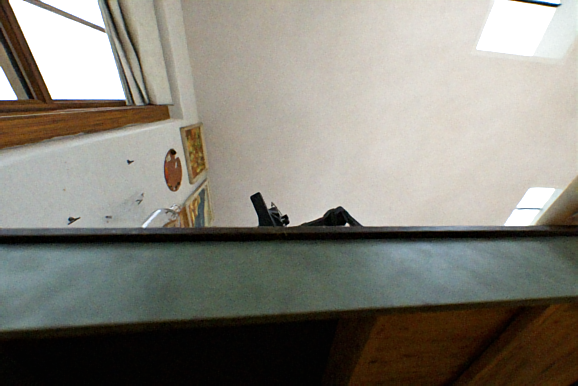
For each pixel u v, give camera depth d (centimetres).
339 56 199.8
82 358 57.4
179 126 168.3
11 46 71.3
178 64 164.6
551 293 35.9
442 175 278.1
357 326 45.1
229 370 69.4
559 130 264.3
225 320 28.4
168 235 40.9
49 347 53.6
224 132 221.0
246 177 249.0
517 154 274.7
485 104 237.6
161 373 65.7
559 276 40.0
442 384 62.0
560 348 58.4
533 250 47.3
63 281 31.5
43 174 68.1
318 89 211.5
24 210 63.1
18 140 70.7
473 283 36.8
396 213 301.4
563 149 278.9
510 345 46.2
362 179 267.9
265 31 184.2
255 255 39.6
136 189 115.8
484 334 49.0
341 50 197.5
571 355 62.0
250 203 267.0
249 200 264.7
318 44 193.3
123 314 27.5
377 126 236.5
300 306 30.3
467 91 228.5
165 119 170.9
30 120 74.1
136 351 58.5
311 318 30.4
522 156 277.1
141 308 28.4
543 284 37.8
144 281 32.5
